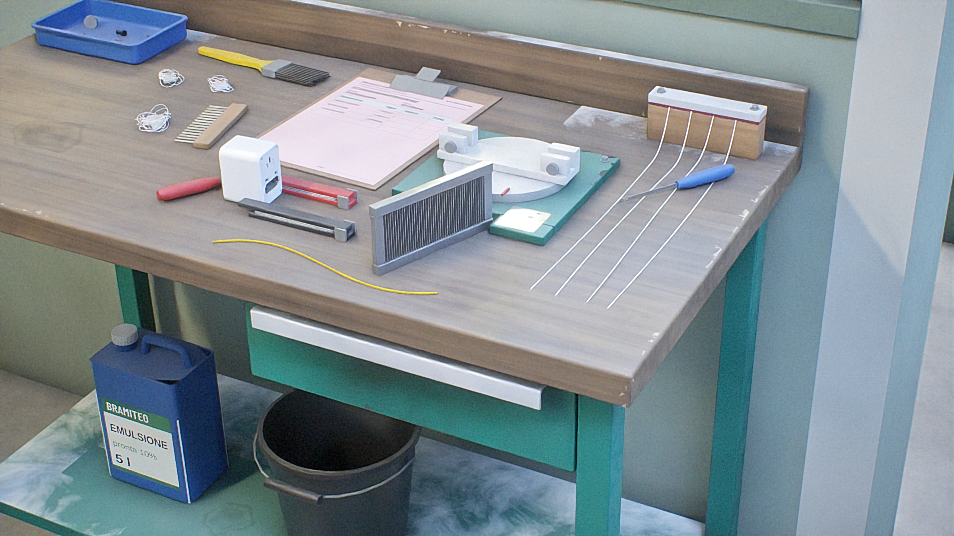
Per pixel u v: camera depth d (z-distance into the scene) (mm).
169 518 2275
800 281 2022
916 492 2613
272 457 2064
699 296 1617
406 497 2158
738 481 2155
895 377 2092
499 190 1755
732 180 1821
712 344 2140
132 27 2297
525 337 1519
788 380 2107
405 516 2183
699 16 1911
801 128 1884
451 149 1818
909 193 1887
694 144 1898
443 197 1655
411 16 2122
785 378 2107
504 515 2269
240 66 2163
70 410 2526
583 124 1970
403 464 2098
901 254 1932
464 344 1537
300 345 1698
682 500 2304
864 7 1802
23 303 2859
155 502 2309
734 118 1854
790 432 2147
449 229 1680
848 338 2028
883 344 2007
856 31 1815
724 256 1675
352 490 2058
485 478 2349
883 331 1997
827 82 1870
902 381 2173
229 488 2336
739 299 1986
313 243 1698
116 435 2302
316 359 1697
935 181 2012
